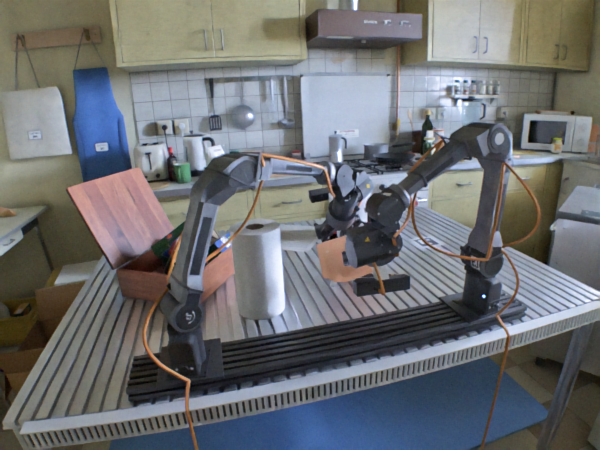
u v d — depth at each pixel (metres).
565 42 2.348
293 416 1.222
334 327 0.832
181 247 0.670
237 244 0.873
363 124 2.413
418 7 2.131
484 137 0.693
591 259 1.385
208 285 1.038
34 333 1.543
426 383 1.338
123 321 0.931
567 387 1.037
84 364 0.765
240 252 0.875
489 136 0.696
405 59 2.369
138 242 1.145
